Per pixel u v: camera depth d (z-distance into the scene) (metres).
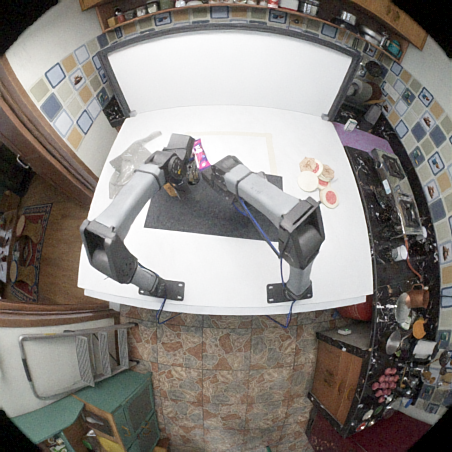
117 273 0.295
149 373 1.206
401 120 0.814
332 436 0.558
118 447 0.373
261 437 0.988
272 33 0.473
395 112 0.849
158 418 1.069
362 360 0.671
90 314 1.015
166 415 1.091
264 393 1.191
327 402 0.840
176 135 0.436
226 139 0.883
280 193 0.341
